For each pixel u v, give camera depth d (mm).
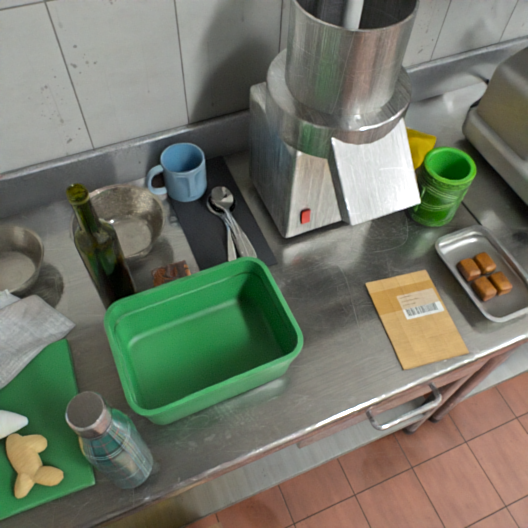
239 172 1122
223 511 1472
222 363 872
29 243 962
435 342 901
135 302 825
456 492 1513
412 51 1149
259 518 1464
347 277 977
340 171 775
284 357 766
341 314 932
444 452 1576
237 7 894
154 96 972
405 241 1027
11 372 839
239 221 1043
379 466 1549
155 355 878
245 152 1157
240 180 1109
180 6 852
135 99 960
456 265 991
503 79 1036
